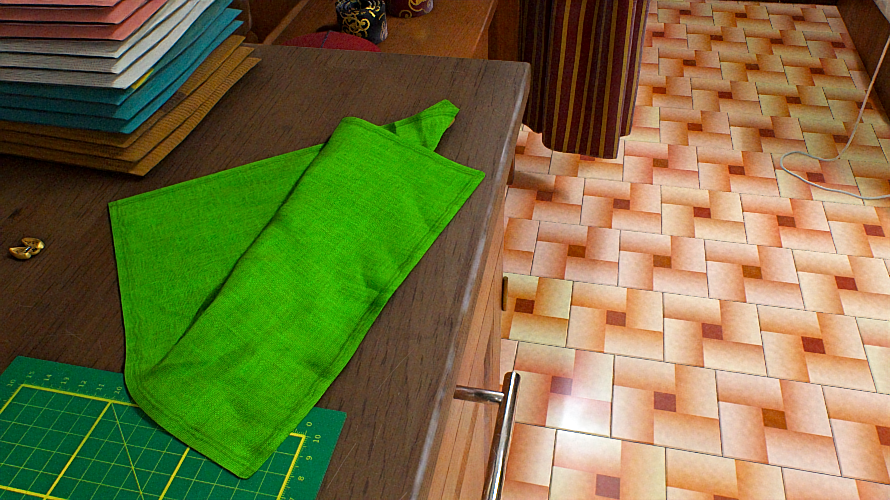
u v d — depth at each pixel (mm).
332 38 959
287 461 302
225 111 529
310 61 583
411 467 301
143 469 302
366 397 329
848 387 1332
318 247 394
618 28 1423
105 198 453
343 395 330
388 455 305
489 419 791
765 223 1690
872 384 1334
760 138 1957
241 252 406
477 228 416
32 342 363
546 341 1445
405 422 318
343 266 392
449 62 572
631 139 1980
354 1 1128
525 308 1516
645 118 2058
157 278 393
